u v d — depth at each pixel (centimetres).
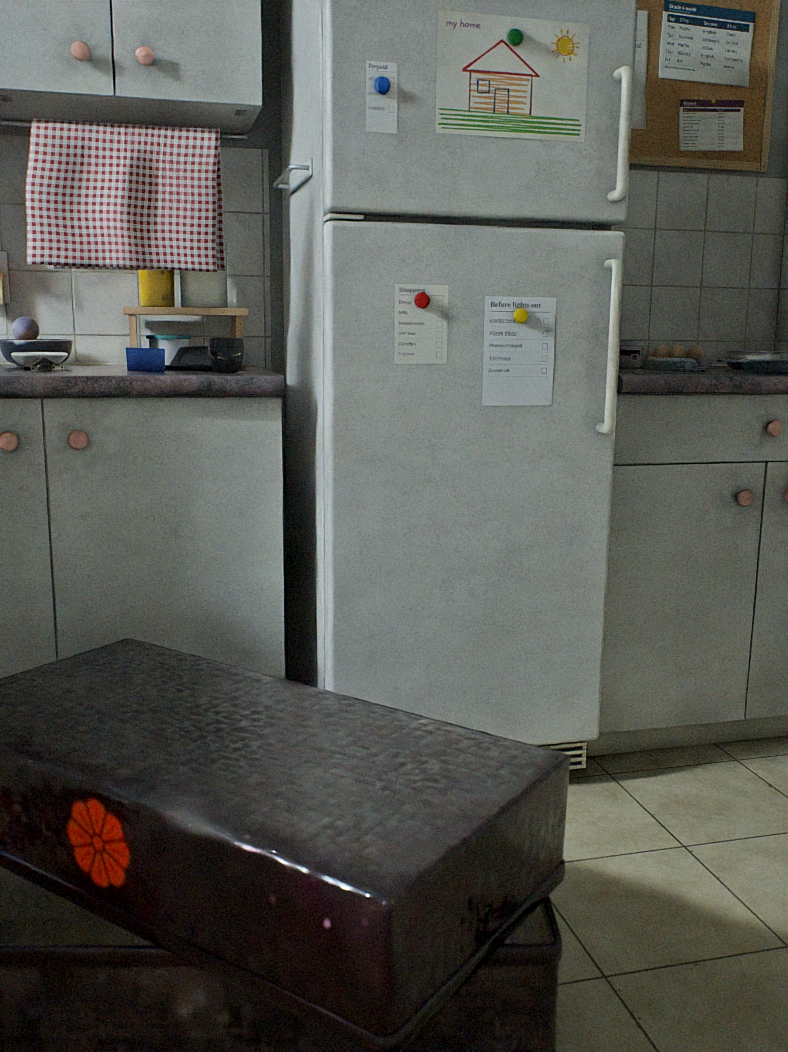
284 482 255.8
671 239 269.4
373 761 130.6
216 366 197.1
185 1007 123.3
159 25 198.9
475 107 181.4
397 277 184.0
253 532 198.2
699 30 258.6
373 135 178.0
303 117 199.9
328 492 189.3
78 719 143.9
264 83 235.8
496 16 179.2
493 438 194.9
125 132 205.3
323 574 198.8
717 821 203.4
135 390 184.7
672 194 266.9
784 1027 143.0
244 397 192.6
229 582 199.0
